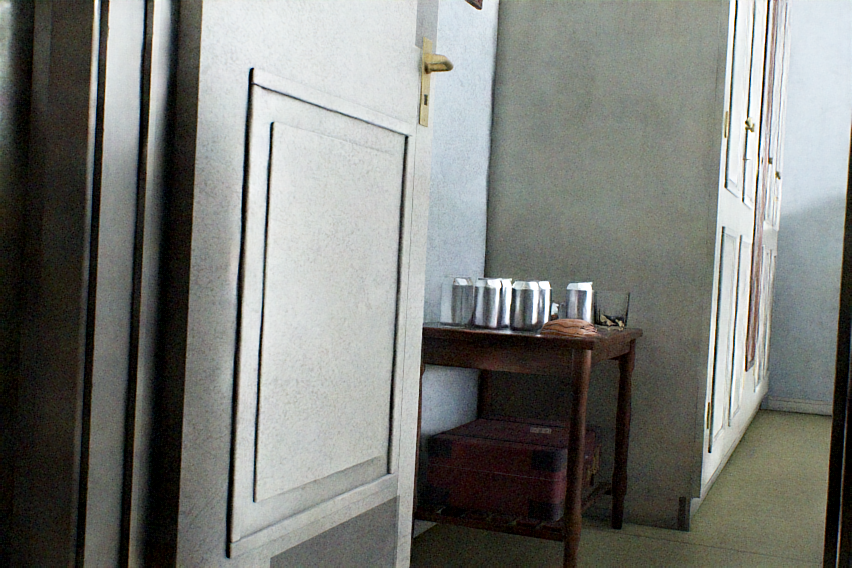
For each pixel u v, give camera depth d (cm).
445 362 231.1
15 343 125.9
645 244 274.1
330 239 167.2
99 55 122.1
